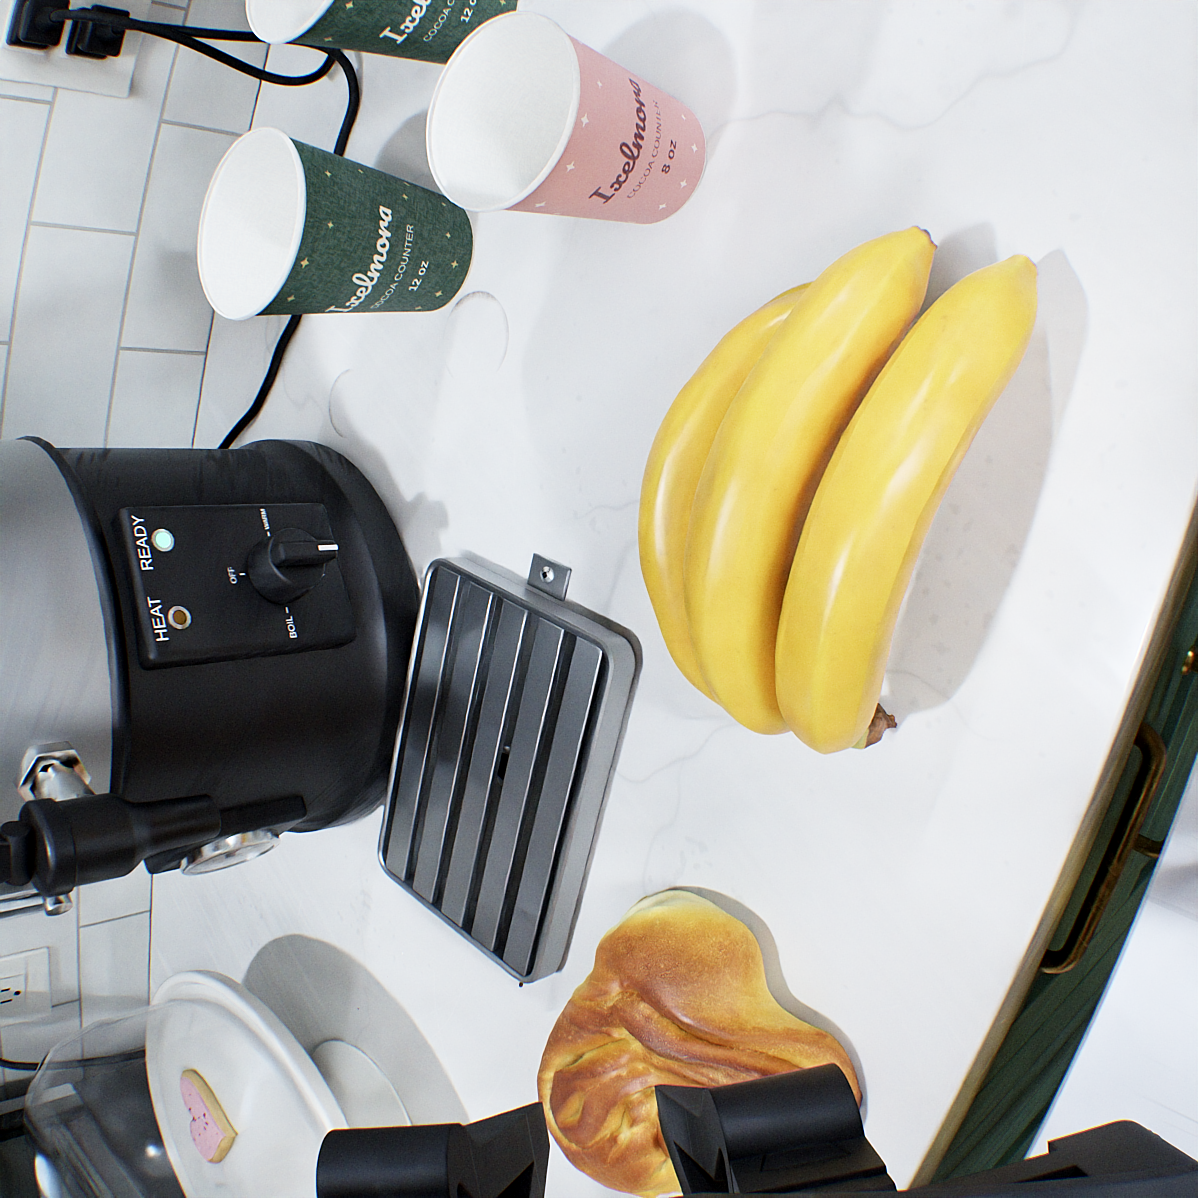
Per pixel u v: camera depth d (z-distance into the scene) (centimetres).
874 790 40.4
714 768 45.2
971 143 36.1
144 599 44.5
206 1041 59.9
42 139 56.7
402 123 56.2
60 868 35.6
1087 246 33.8
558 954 50.7
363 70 58.3
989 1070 62.9
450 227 51.3
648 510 37.4
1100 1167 11.4
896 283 32.1
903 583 31.2
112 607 43.5
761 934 44.1
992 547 36.9
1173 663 62.7
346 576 53.6
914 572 38.9
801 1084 14.7
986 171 35.8
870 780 40.5
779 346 32.7
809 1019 42.7
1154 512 33.1
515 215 50.9
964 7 35.6
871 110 38.5
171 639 44.8
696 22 43.3
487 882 52.0
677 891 45.6
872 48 38.2
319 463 57.0
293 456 57.6
